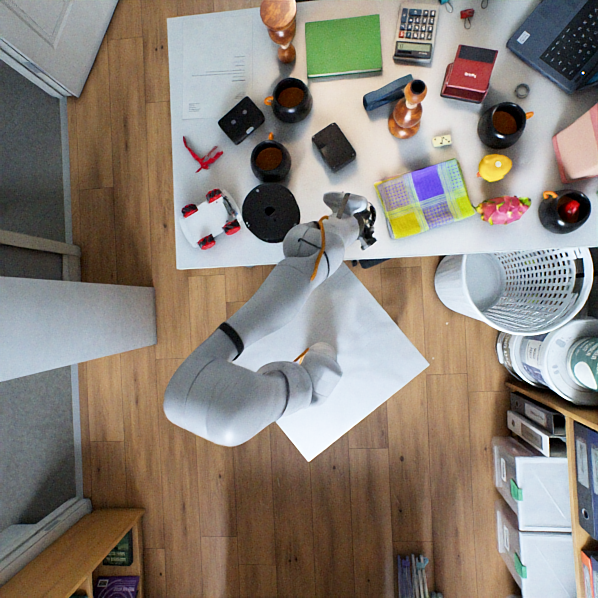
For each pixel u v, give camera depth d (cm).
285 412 57.2
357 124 107.7
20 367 107.0
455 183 103.8
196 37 112.2
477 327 175.1
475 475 175.0
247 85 110.7
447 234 105.3
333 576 181.2
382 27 107.0
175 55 112.8
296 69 109.4
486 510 174.5
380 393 112.2
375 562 179.3
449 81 100.5
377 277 179.5
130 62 191.4
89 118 193.4
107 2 186.0
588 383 119.1
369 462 179.7
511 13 103.7
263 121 109.2
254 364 115.8
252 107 107.3
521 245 103.4
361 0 107.6
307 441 114.2
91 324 139.1
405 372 111.5
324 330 113.8
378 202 107.1
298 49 109.3
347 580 180.5
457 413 175.9
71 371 194.0
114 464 191.8
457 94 103.6
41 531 166.2
